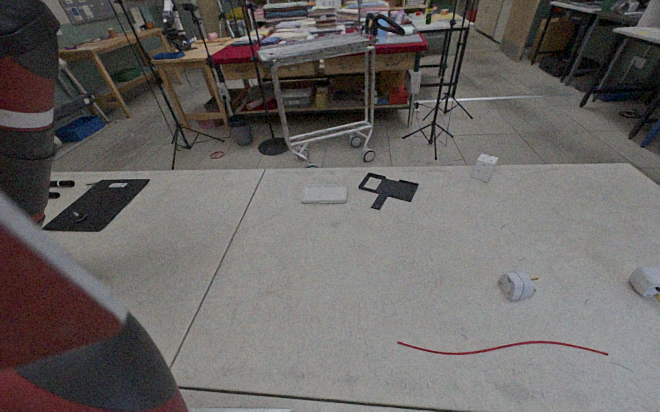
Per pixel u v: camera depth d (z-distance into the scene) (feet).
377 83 10.688
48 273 0.309
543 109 9.484
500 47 15.535
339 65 8.238
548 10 14.202
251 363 1.644
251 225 2.560
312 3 11.220
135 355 0.683
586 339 1.599
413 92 8.297
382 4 10.223
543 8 14.395
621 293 1.790
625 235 2.138
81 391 0.581
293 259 2.216
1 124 1.239
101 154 9.546
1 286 0.290
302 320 1.822
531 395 1.419
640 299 1.751
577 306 1.748
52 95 1.335
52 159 1.509
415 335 1.692
